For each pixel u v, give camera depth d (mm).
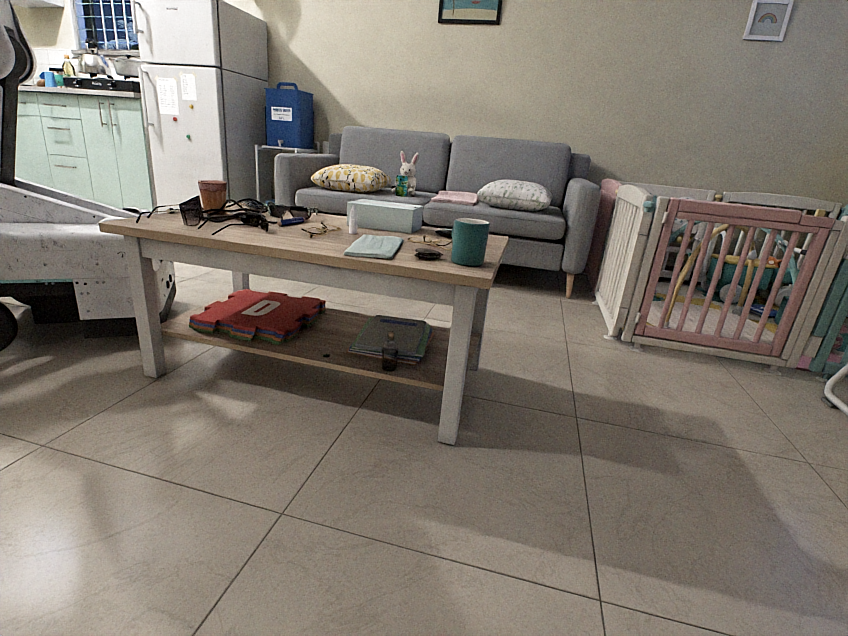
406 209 1320
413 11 2883
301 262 1080
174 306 1861
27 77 1418
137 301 1235
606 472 1087
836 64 2452
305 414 1213
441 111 3038
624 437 1233
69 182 3301
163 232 1099
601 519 941
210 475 967
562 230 2284
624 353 1788
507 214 2330
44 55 3636
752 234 1595
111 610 679
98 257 1355
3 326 1341
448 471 1045
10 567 727
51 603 679
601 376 1578
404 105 3084
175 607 693
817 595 803
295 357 1218
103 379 1289
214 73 2725
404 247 1153
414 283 1026
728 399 1492
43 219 1403
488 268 1017
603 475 1075
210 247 1079
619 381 1552
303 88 3213
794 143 2618
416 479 1010
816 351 1661
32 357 1371
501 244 1302
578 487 1028
